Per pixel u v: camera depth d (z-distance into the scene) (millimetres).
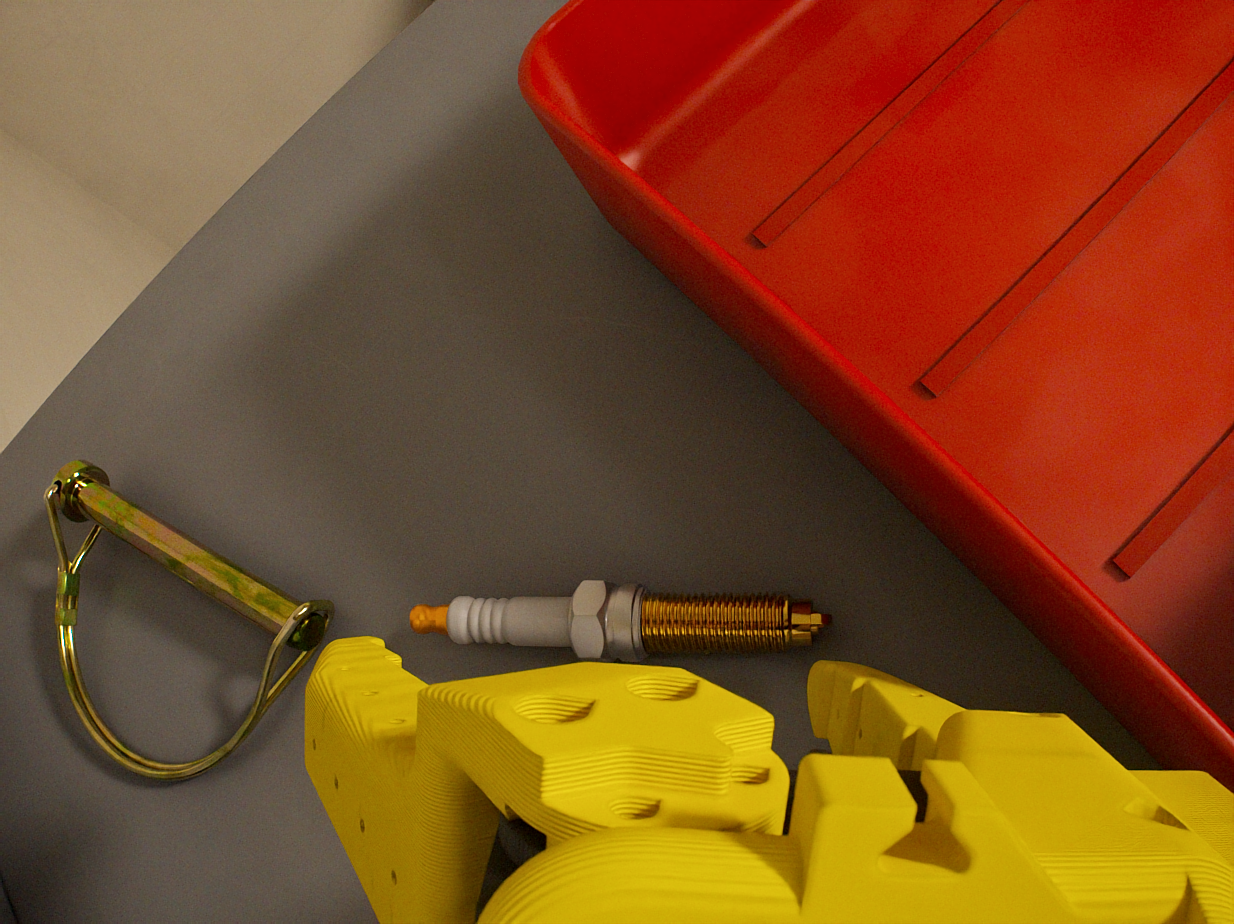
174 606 216
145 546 206
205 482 224
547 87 172
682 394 190
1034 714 78
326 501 210
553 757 58
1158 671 104
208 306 243
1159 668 104
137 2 697
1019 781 59
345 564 203
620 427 192
